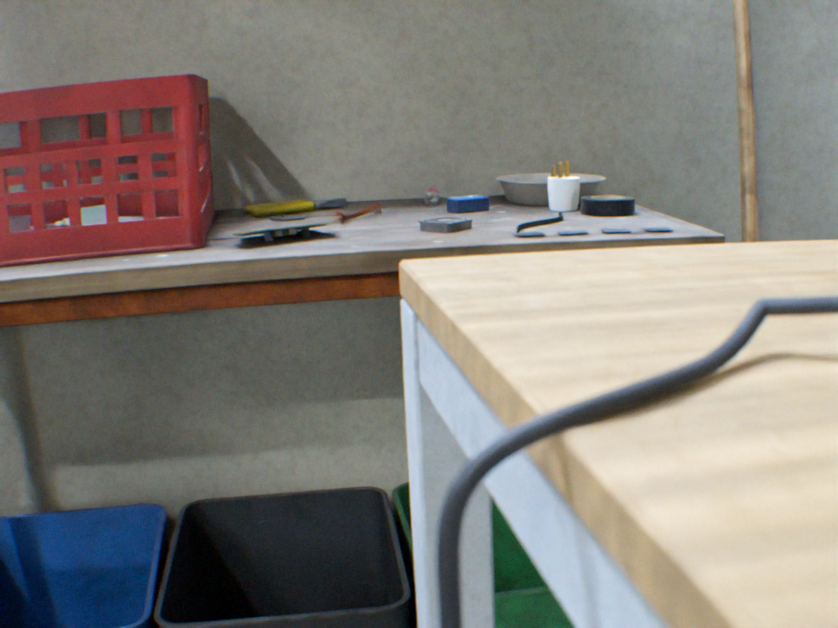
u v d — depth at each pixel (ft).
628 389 0.703
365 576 4.381
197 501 4.094
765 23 4.325
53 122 3.679
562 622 3.474
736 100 4.406
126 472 4.205
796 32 4.375
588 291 1.122
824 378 0.789
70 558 4.006
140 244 2.888
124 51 3.673
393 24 3.928
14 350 3.911
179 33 3.712
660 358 0.848
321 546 4.290
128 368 4.073
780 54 4.390
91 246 2.843
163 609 3.251
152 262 2.734
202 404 4.207
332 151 4.028
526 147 4.233
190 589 3.906
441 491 1.344
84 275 2.639
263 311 4.157
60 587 4.026
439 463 1.331
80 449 4.118
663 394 0.729
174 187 2.871
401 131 4.076
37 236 2.781
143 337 4.051
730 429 0.673
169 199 3.759
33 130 2.683
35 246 2.787
